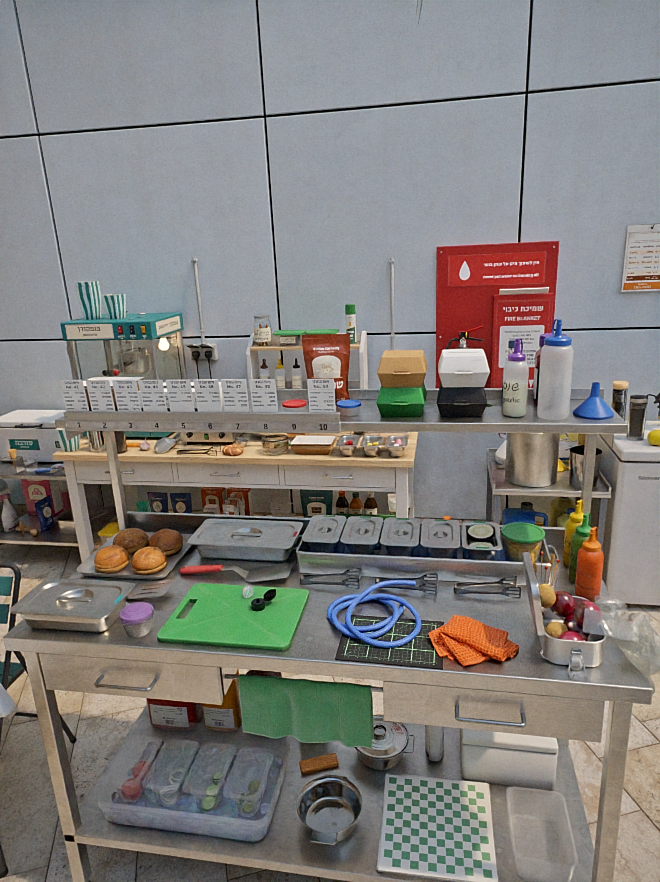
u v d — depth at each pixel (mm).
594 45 2899
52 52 3340
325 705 1466
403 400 1570
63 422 1720
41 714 1627
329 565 1734
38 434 3691
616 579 3010
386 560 1697
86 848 1805
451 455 3626
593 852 1629
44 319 3828
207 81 3244
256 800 1772
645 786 2093
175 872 1878
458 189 3185
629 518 2907
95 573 1775
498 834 1687
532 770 1796
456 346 3307
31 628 1563
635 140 2983
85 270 3683
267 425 1592
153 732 2096
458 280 3301
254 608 1564
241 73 3203
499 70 2995
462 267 3277
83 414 1679
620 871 1824
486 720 1323
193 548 1939
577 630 1385
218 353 3692
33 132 3489
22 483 4005
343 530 1792
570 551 1644
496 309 3290
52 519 3869
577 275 3209
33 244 3692
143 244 3571
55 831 2035
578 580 1559
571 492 2942
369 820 1742
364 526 1826
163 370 3790
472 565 1655
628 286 3162
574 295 3240
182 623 1530
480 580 1665
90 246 3632
